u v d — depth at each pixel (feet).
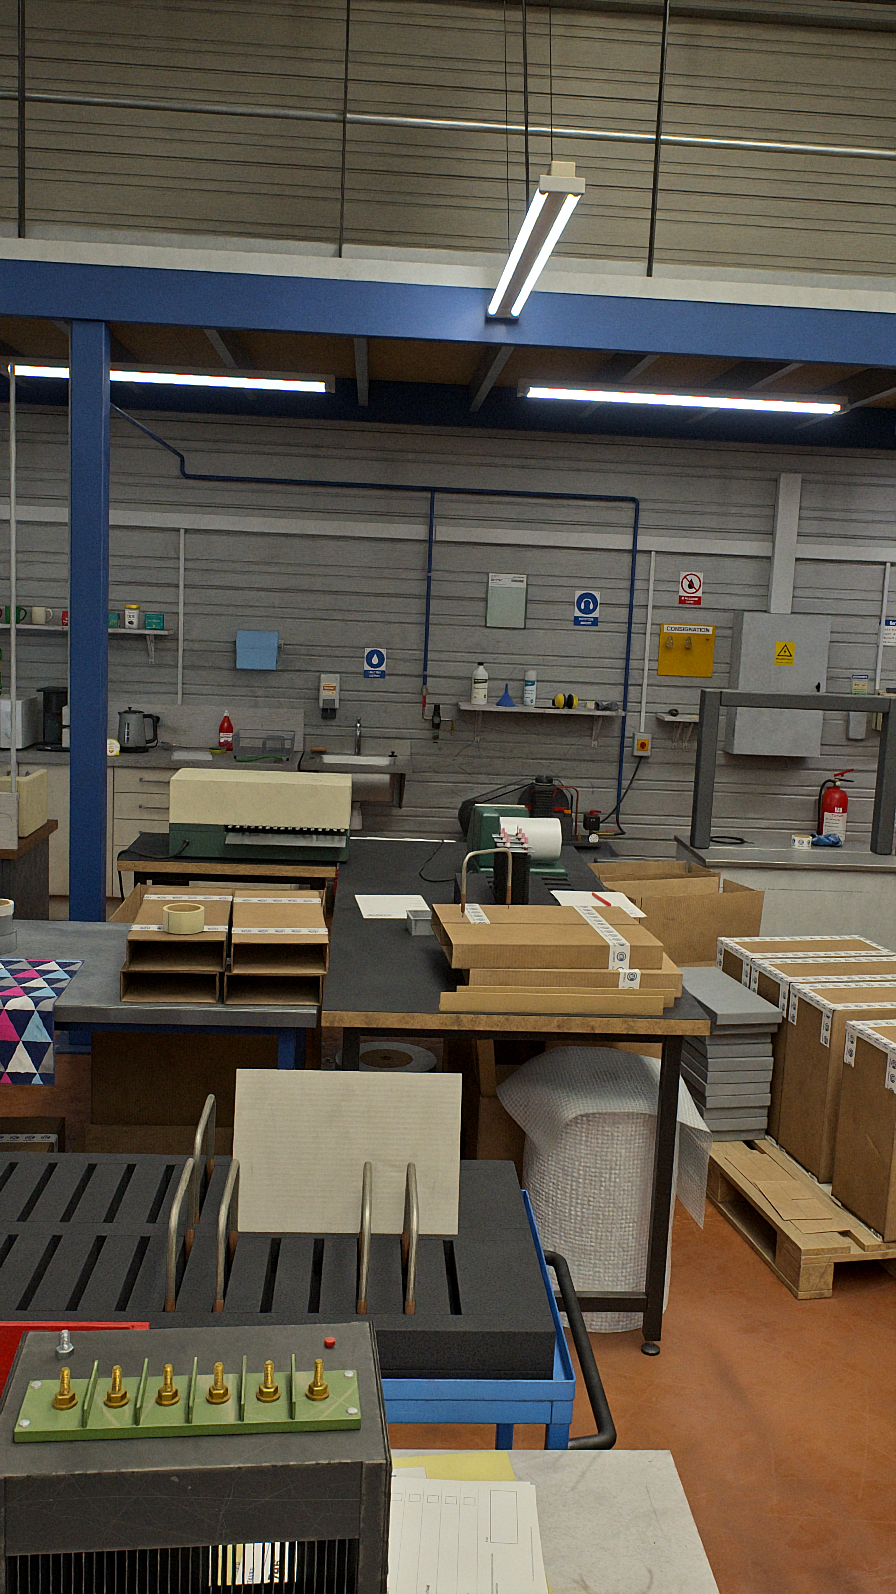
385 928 12.401
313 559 24.369
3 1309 5.032
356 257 16.368
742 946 14.853
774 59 23.585
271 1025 9.872
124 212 23.308
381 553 24.427
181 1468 2.464
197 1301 5.149
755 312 16.142
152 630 23.666
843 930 18.416
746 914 16.123
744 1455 9.446
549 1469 4.882
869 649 25.232
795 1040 13.340
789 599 24.764
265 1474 2.487
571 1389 5.039
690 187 23.816
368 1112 5.805
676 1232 12.767
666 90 23.552
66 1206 5.882
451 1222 5.785
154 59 22.976
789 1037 13.462
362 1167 5.781
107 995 10.018
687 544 24.640
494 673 24.872
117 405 23.551
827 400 20.359
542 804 24.088
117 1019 9.795
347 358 21.711
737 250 24.023
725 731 25.255
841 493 24.772
